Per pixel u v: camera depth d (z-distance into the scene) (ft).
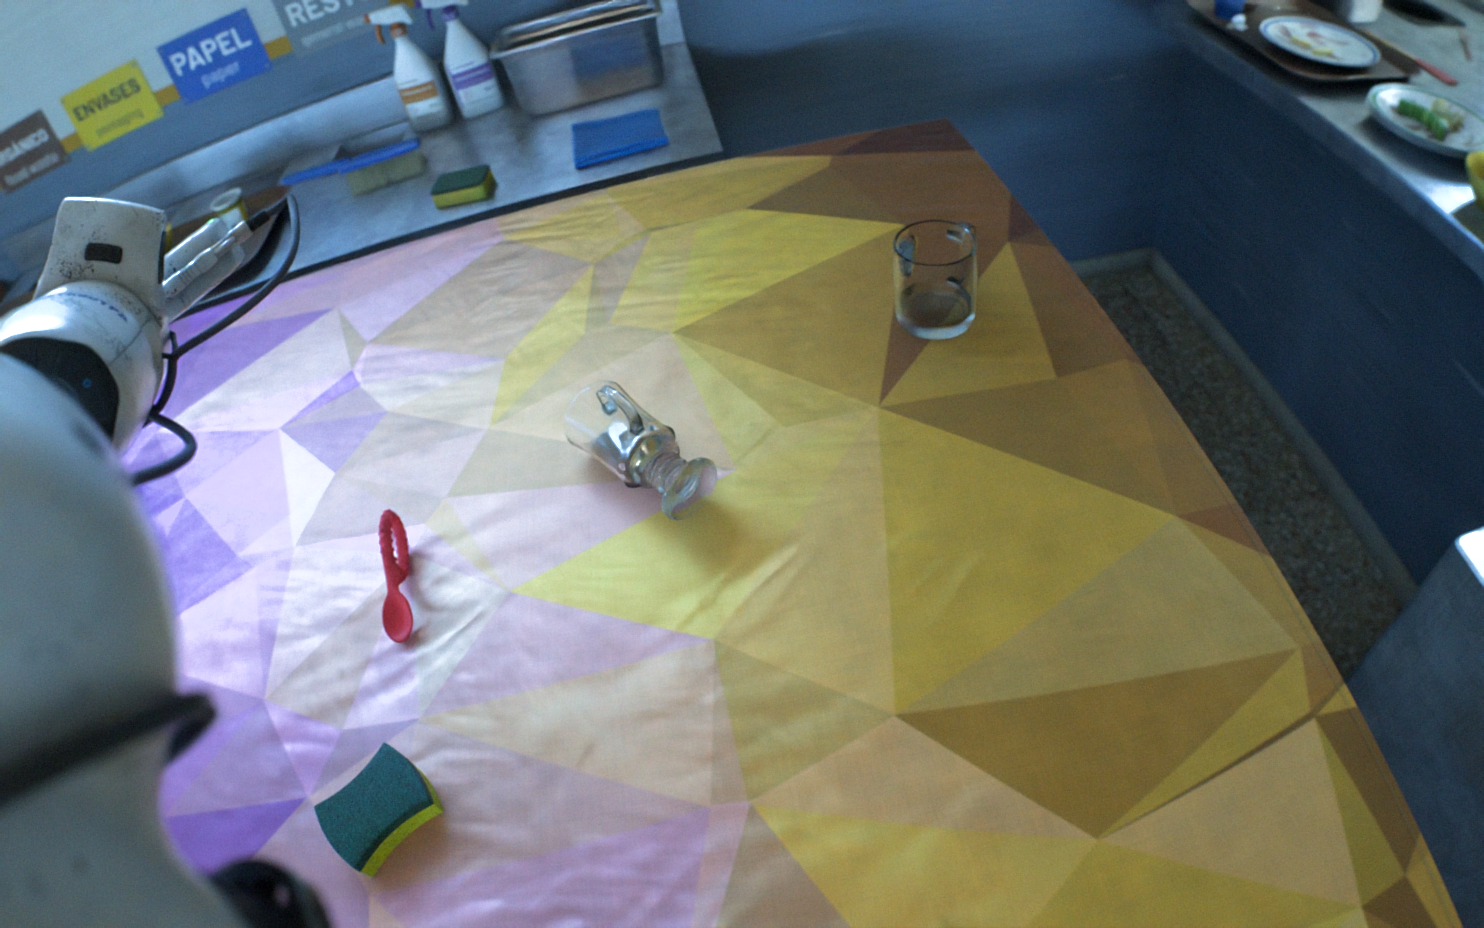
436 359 3.191
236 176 5.381
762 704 1.987
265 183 5.391
